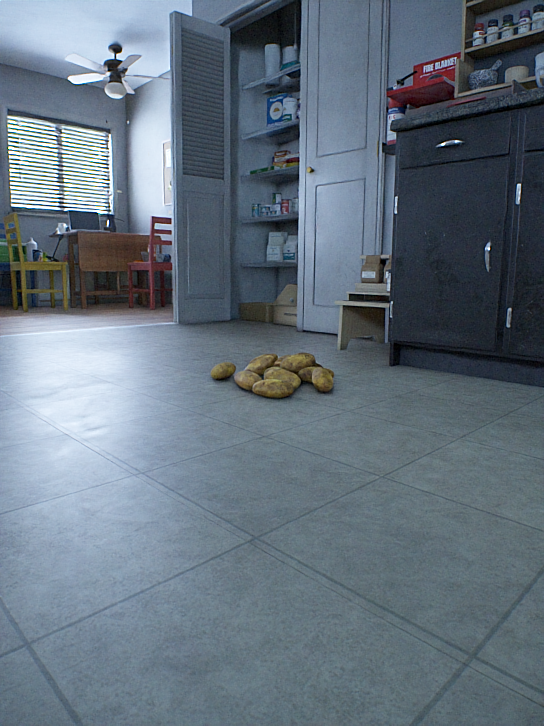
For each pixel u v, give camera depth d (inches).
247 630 19.52
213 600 21.36
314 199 113.14
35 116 207.75
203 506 30.19
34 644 18.43
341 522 28.34
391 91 86.17
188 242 131.87
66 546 25.42
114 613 20.38
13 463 36.44
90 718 15.28
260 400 55.64
